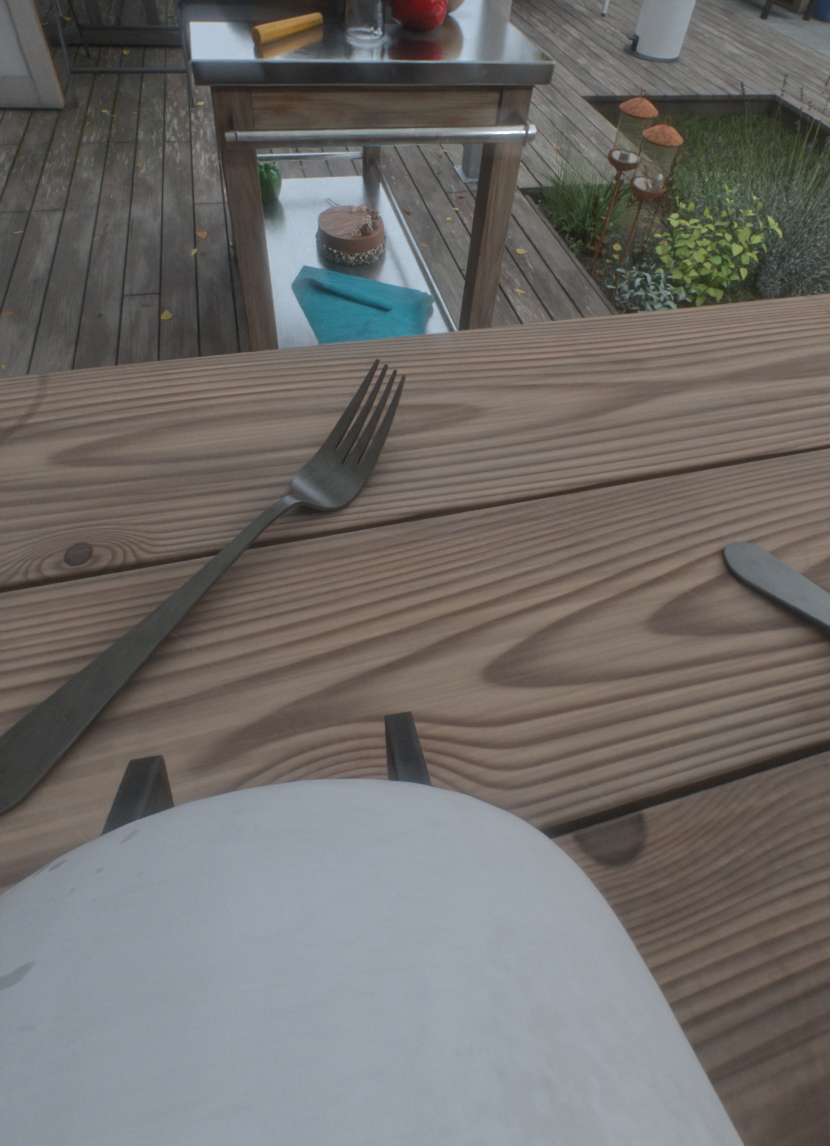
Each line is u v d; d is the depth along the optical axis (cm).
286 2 94.7
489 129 90.3
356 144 86.6
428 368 30.3
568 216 255.2
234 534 23.1
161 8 390.2
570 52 400.7
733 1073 14.5
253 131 82.5
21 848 16.2
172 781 17.5
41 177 235.6
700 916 16.4
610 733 19.4
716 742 19.5
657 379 31.2
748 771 19.9
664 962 15.7
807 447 29.0
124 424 26.2
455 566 23.0
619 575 23.3
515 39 95.4
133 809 7.0
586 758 18.8
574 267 224.7
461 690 19.9
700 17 493.8
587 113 329.9
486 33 96.2
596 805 18.0
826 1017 15.3
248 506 24.0
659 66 396.7
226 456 25.5
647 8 391.3
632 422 29.0
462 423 28.0
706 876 17.0
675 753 19.2
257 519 22.1
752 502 26.3
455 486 25.5
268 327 109.9
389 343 31.3
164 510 23.5
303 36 87.6
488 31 97.0
